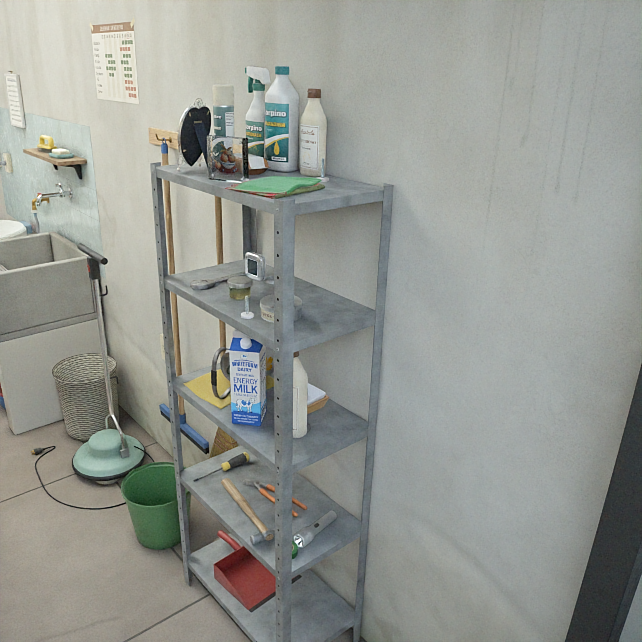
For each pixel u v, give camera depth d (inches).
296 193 53.42
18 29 128.91
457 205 52.88
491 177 49.62
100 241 119.54
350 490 75.13
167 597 86.35
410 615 71.87
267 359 73.50
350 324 59.51
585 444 48.76
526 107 45.79
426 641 70.71
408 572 70.22
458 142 51.23
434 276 56.79
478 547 60.66
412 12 51.51
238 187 54.64
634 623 48.93
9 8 130.49
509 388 53.26
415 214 56.75
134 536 97.36
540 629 56.88
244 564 86.32
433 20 50.13
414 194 56.26
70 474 111.34
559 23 42.28
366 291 64.38
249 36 69.11
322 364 73.35
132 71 92.74
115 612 83.56
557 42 42.74
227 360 72.42
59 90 118.19
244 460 83.27
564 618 54.39
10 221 152.31
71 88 113.22
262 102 66.05
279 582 65.87
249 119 67.06
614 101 40.77
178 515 93.18
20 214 160.22
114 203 109.96
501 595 59.76
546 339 49.30
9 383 118.13
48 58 118.93
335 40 59.12
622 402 45.51
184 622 82.50
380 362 64.34
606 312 44.85
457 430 59.15
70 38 108.31
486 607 61.76
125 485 94.98
